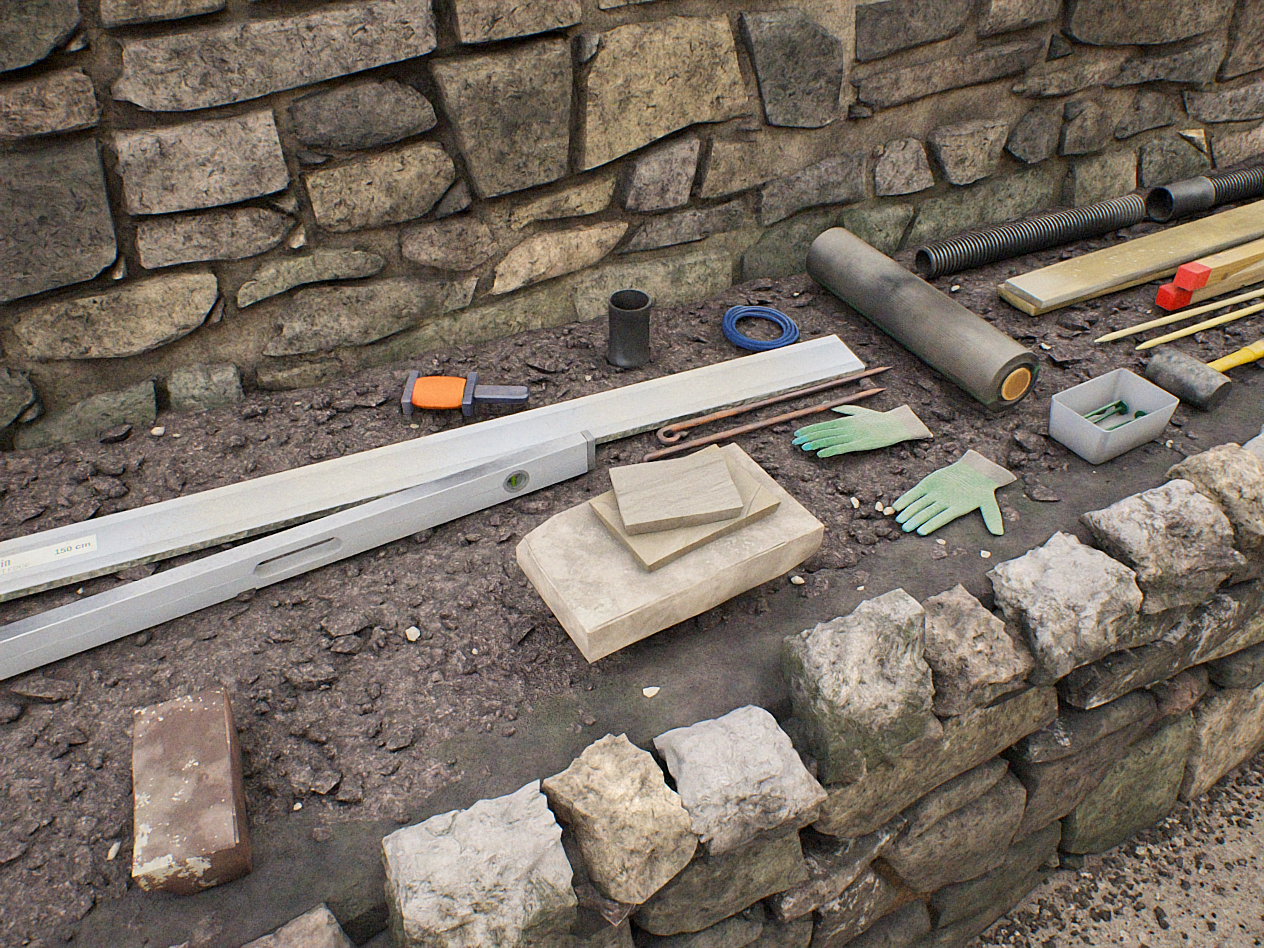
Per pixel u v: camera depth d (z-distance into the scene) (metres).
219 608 1.392
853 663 1.172
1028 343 1.862
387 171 1.638
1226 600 1.555
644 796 1.127
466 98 1.602
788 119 1.881
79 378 1.639
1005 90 2.058
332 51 1.502
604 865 1.095
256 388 1.760
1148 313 1.937
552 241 1.811
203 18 1.441
